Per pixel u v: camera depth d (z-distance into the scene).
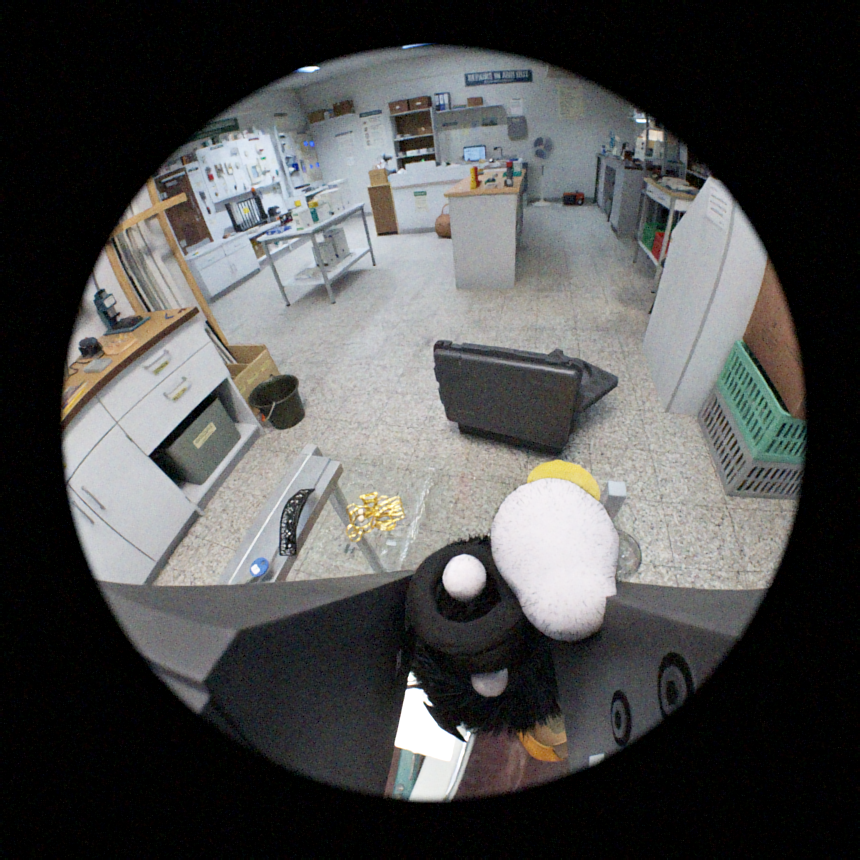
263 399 2.027
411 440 1.812
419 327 2.776
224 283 4.295
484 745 0.544
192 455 1.548
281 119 5.336
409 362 2.396
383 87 5.303
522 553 0.053
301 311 3.413
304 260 5.014
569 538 0.051
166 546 1.378
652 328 1.970
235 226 4.664
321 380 2.374
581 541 0.051
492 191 2.579
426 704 0.124
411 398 2.084
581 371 1.109
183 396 1.434
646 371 1.984
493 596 0.140
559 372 1.125
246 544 0.393
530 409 1.316
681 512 1.291
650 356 1.988
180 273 1.874
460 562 0.079
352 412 2.058
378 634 0.058
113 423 1.127
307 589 0.050
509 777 0.492
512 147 5.609
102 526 1.079
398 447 1.785
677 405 1.662
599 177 5.556
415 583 0.077
